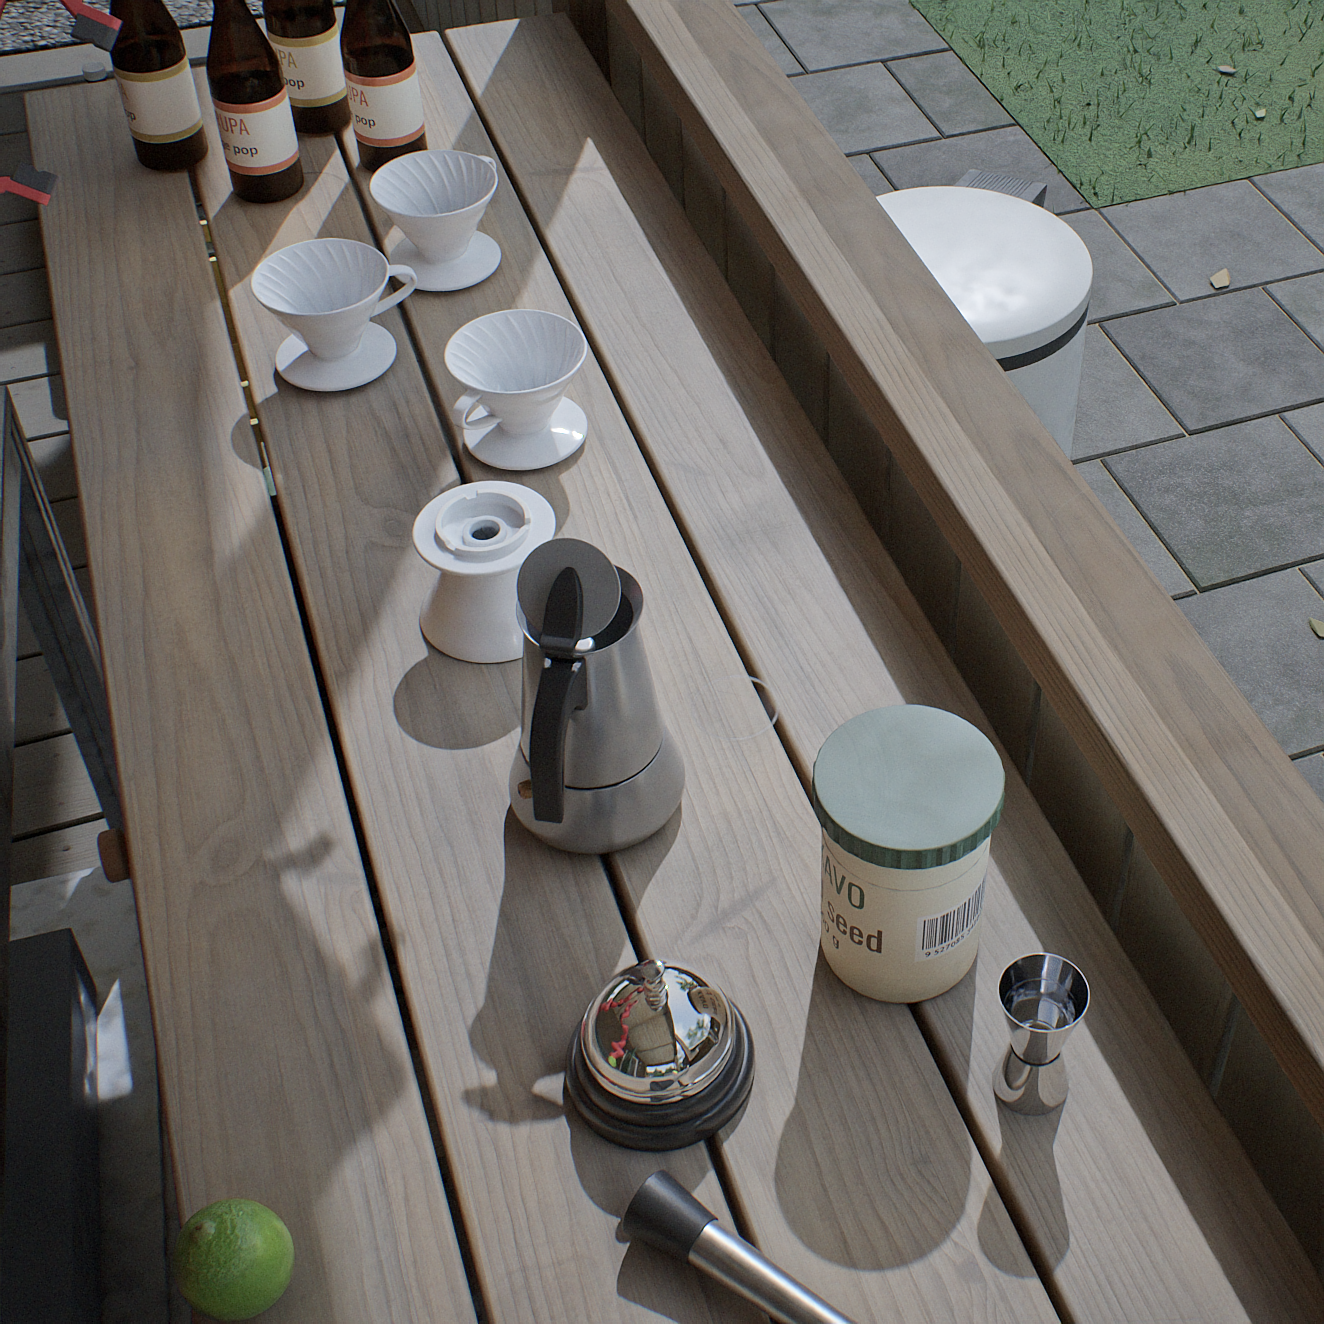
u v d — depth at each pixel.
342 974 1.048
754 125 1.543
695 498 1.360
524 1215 0.947
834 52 3.638
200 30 3.614
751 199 1.470
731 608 1.277
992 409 1.273
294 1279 0.917
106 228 1.590
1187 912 1.006
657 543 1.322
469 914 1.082
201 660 1.222
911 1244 0.942
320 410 1.419
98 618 1.248
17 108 3.374
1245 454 2.764
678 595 1.283
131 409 1.412
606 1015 0.968
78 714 1.783
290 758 1.163
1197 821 1.012
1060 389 2.073
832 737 1.003
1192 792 1.027
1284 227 3.231
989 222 2.113
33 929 1.897
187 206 1.620
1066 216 3.229
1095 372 2.902
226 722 1.184
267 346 1.476
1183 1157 0.984
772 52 3.628
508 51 1.846
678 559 1.310
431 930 1.073
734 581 1.296
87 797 2.212
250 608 1.259
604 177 1.679
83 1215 1.608
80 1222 1.592
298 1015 1.028
